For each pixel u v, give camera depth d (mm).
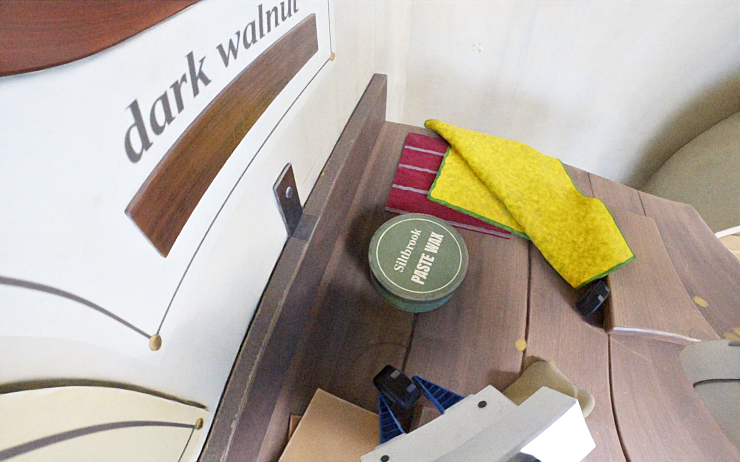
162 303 138
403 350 330
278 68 192
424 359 324
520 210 415
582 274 348
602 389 287
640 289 323
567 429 92
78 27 71
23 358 83
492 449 95
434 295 322
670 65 566
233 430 198
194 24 112
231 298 219
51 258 79
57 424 92
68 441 97
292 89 231
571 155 867
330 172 351
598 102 693
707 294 357
